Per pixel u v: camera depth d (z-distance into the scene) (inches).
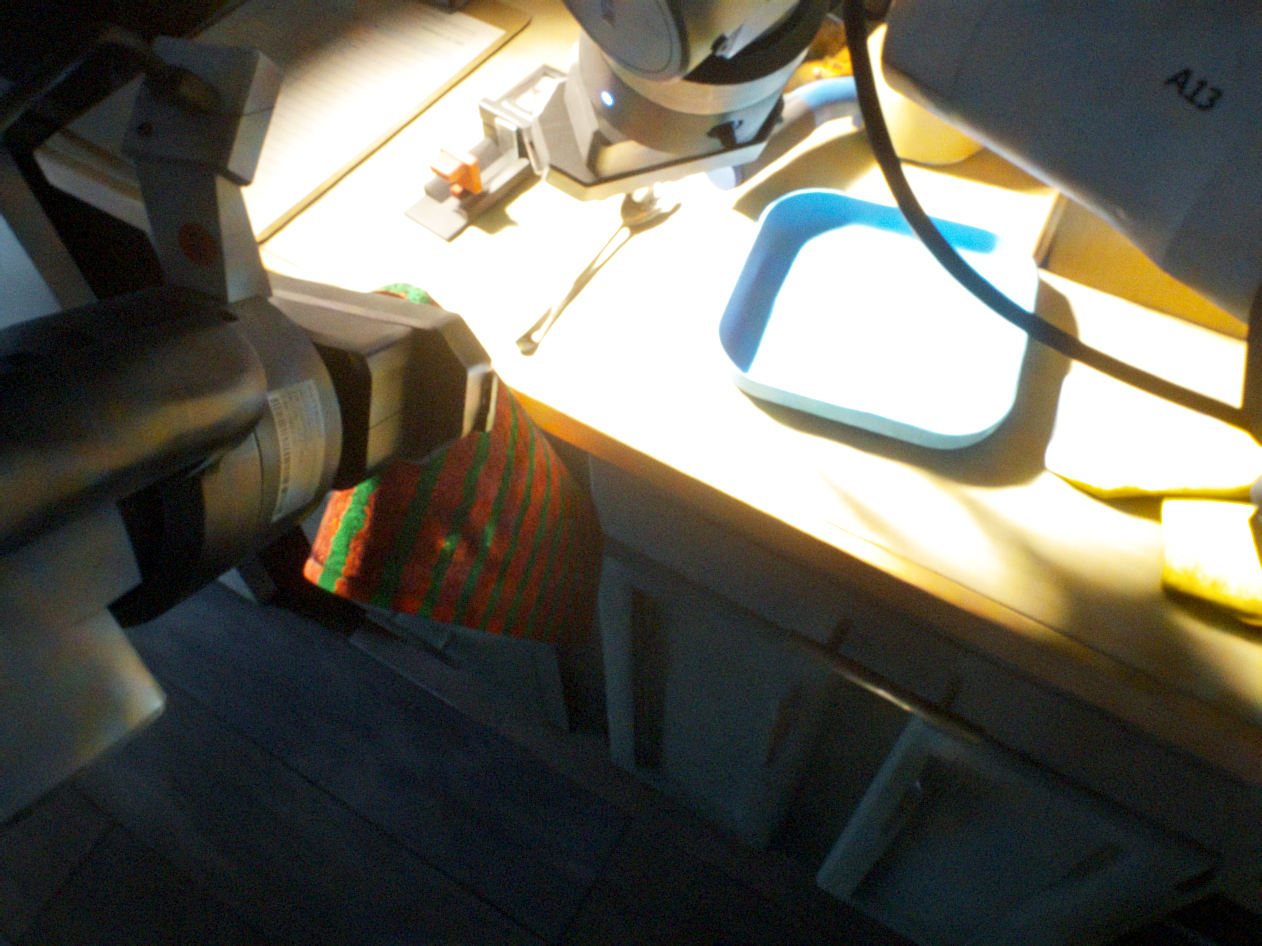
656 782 48.30
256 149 11.77
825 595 27.07
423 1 35.07
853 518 23.25
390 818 54.09
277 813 54.41
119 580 9.56
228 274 12.18
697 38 12.02
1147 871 28.46
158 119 11.59
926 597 22.44
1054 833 30.74
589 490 32.07
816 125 29.21
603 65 15.90
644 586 32.97
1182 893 28.76
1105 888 30.70
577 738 56.18
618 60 13.52
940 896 40.01
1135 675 20.90
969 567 22.45
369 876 52.44
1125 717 21.60
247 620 60.90
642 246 28.38
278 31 34.49
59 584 9.05
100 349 9.08
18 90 9.08
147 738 56.95
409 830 53.70
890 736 33.09
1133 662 21.07
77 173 31.01
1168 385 11.20
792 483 23.83
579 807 54.08
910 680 28.08
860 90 11.49
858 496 23.57
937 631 25.51
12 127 68.29
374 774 55.44
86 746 8.56
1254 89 8.94
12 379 8.16
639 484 28.34
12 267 39.49
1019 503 23.32
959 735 25.48
